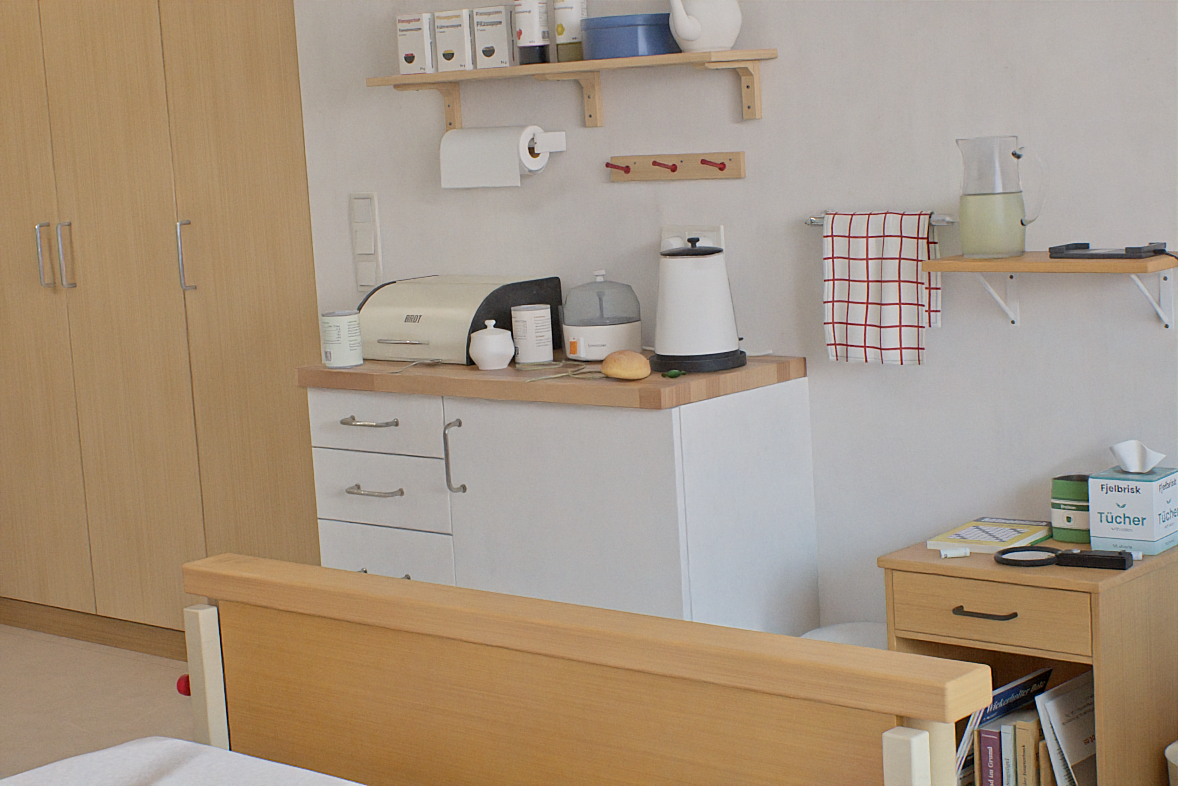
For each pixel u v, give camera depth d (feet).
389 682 7.445
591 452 12.908
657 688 6.613
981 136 12.334
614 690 6.735
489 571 13.639
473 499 13.644
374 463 14.225
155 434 18.001
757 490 13.061
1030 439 12.396
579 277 14.557
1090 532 11.662
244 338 17.042
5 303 19.218
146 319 17.863
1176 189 11.580
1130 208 11.775
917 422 12.899
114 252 18.029
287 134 16.357
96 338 18.371
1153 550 11.452
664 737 6.622
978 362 12.557
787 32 13.135
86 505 18.838
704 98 13.632
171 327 17.652
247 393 17.113
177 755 7.466
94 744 15.949
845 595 13.437
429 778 7.376
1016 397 12.419
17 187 18.842
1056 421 12.266
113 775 7.339
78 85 18.040
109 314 18.198
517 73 13.778
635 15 13.197
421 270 15.576
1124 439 11.995
